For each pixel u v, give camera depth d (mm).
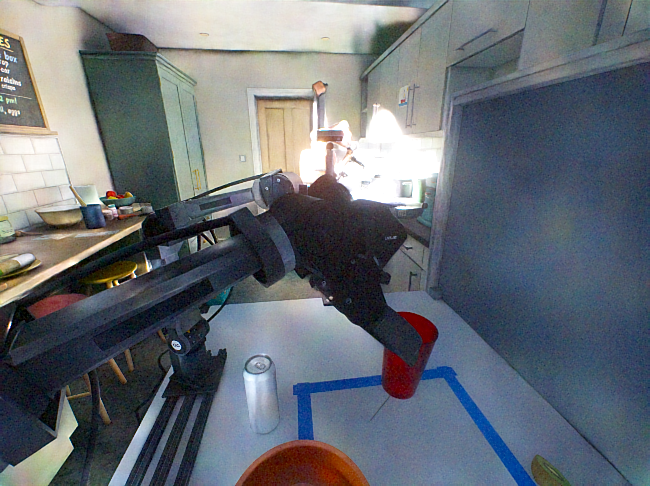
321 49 3264
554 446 560
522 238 710
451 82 1698
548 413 630
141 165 2521
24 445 138
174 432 579
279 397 681
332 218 238
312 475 509
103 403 1569
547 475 472
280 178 457
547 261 643
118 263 1854
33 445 140
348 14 2063
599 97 516
